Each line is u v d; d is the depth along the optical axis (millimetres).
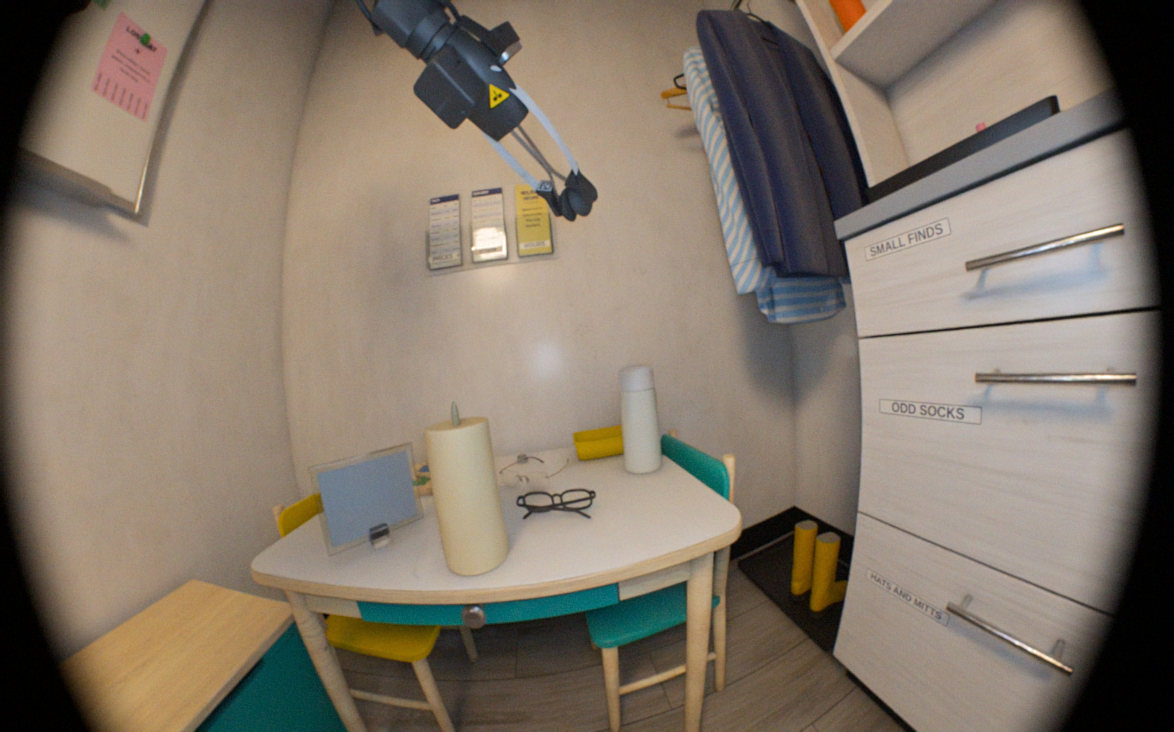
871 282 346
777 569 789
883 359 336
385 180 822
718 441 929
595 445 705
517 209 858
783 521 957
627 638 428
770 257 466
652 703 484
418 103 840
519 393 857
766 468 953
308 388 769
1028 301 118
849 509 702
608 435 813
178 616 195
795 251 470
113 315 203
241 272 579
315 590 260
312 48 740
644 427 574
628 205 916
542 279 875
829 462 802
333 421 779
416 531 419
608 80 927
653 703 484
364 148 813
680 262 931
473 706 501
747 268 558
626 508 449
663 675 458
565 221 889
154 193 273
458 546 313
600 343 890
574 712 489
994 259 141
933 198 215
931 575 219
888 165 405
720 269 950
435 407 825
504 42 226
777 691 414
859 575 352
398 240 824
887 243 306
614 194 912
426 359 827
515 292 865
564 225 889
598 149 911
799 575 637
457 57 187
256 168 597
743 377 948
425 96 197
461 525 314
